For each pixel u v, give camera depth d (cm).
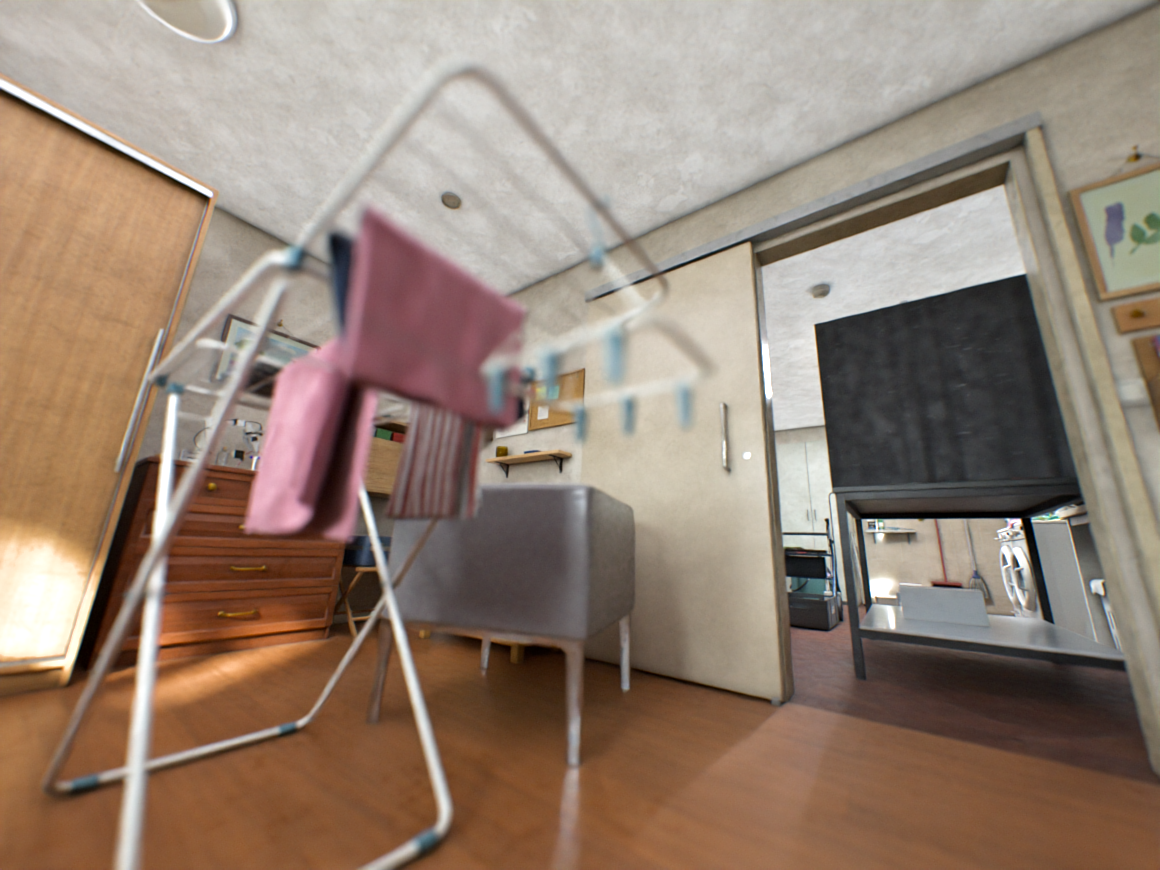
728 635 172.2
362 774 98.8
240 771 98.0
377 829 80.2
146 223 178.8
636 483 213.7
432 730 123.3
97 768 96.9
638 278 241.1
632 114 185.2
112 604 168.0
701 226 231.4
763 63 164.0
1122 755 125.1
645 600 196.9
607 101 180.2
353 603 282.0
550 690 161.7
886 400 210.8
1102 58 146.9
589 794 94.4
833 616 340.2
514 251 274.5
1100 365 126.5
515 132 195.4
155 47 166.9
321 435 68.4
